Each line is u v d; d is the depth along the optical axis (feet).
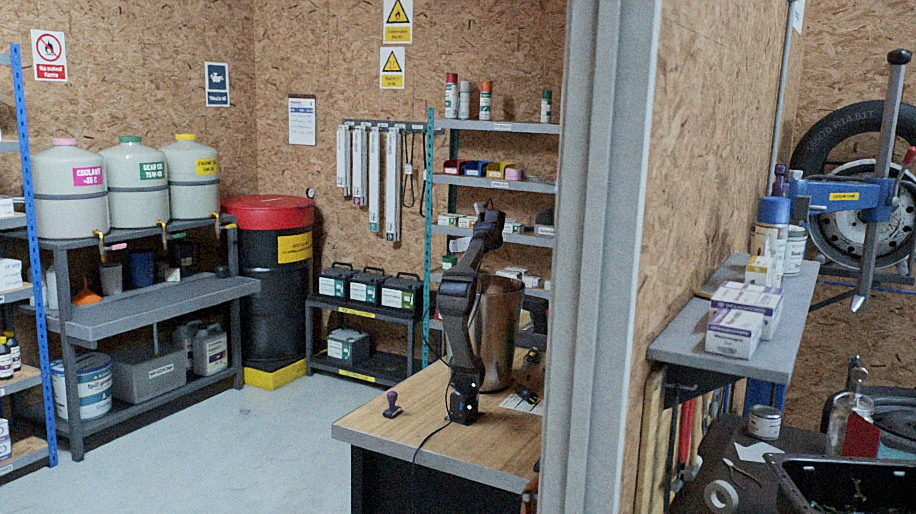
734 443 6.459
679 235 4.459
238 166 16.107
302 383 15.055
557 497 3.990
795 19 9.172
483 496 6.113
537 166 13.452
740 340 3.889
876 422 7.255
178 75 14.392
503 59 13.401
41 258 12.401
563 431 3.903
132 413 12.440
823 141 9.222
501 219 6.914
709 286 5.432
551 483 3.992
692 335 4.264
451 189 14.354
